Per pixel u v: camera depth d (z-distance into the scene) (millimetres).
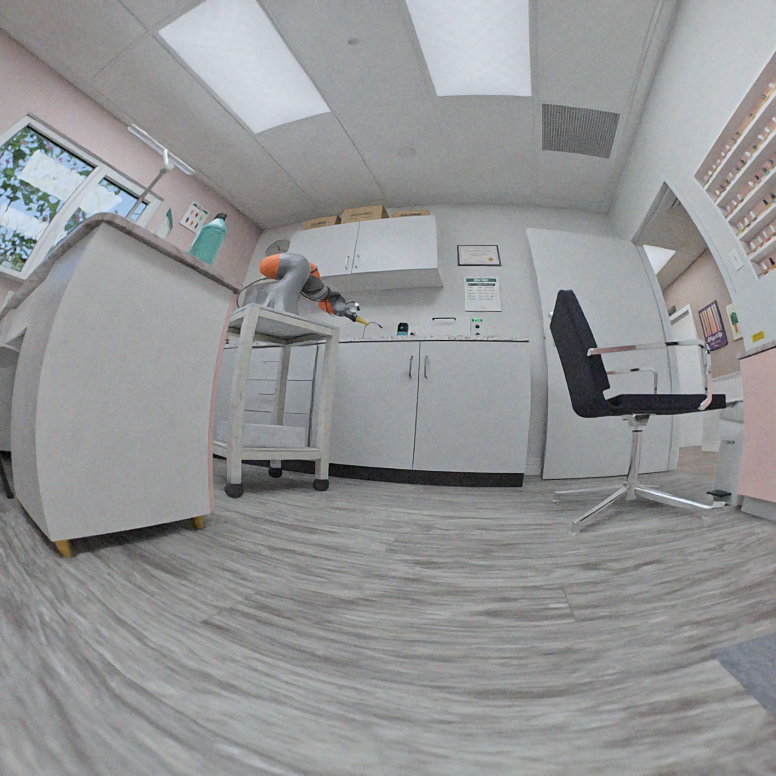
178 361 631
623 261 1790
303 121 1302
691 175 719
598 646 195
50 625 110
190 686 117
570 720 81
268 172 1902
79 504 343
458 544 725
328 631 300
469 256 2280
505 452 1525
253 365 1954
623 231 1874
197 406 694
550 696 124
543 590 411
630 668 129
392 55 678
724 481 666
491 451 1543
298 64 713
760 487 421
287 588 430
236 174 1858
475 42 523
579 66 529
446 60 694
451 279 2300
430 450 1616
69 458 347
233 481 1045
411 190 2250
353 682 180
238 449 1077
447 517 1002
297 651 236
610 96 681
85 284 362
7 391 635
